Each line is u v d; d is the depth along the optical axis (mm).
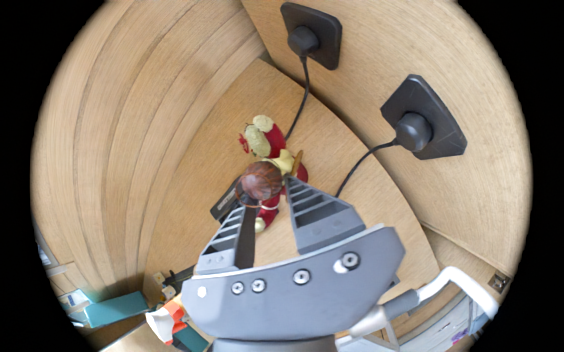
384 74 94
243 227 97
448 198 109
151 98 166
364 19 56
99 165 135
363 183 233
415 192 194
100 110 92
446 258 170
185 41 134
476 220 63
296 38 108
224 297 51
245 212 109
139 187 263
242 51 232
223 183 304
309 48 117
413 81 66
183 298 55
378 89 119
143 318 643
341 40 97
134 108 149
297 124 257
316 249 64
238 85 285
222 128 299
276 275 53
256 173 104
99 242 185
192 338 382
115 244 252
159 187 330
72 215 90
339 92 197
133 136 180
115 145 153
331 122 241
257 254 293
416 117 86
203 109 288
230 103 292
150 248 439
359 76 128
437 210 147
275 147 145
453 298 334
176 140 286
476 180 54
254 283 53
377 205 227
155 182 306
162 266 422
